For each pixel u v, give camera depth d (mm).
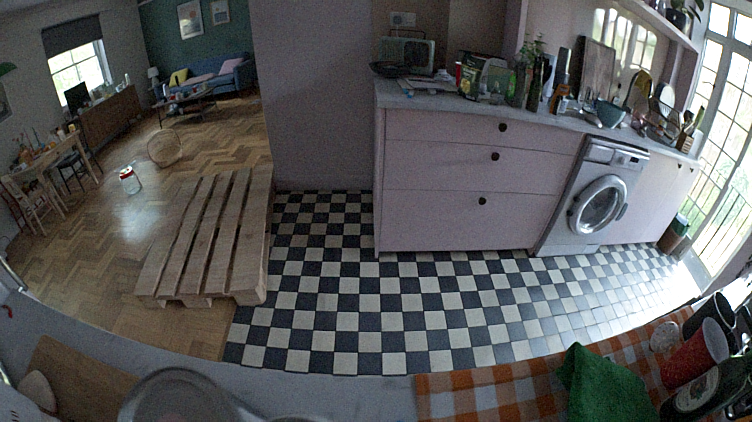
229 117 3576
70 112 2412
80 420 169
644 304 1119
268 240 1684
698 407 88
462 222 1389
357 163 1960
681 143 930
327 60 1479
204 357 1115
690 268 1219
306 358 1146
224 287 1290
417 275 1487
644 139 965
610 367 211
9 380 151
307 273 1516
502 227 1403
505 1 1034
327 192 2080
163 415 136
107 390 212
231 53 4295
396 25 1294
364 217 1857
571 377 226
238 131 3120
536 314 1233
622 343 250
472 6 1089
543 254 1498
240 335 1221
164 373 164
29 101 1755
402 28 1326
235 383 267
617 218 1198
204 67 4385
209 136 3094
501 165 1150
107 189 2344
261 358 1137
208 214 1702
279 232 1766
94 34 2611
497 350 1116
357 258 1592
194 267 1362
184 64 4340
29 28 1285
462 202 1303
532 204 1287
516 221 1370
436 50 1398
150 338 1153
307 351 1172
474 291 1383
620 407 175
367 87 1590
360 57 1463
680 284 1140
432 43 1203
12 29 996
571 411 193
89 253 1604
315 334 1239
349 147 1877
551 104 982
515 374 258
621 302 1177
